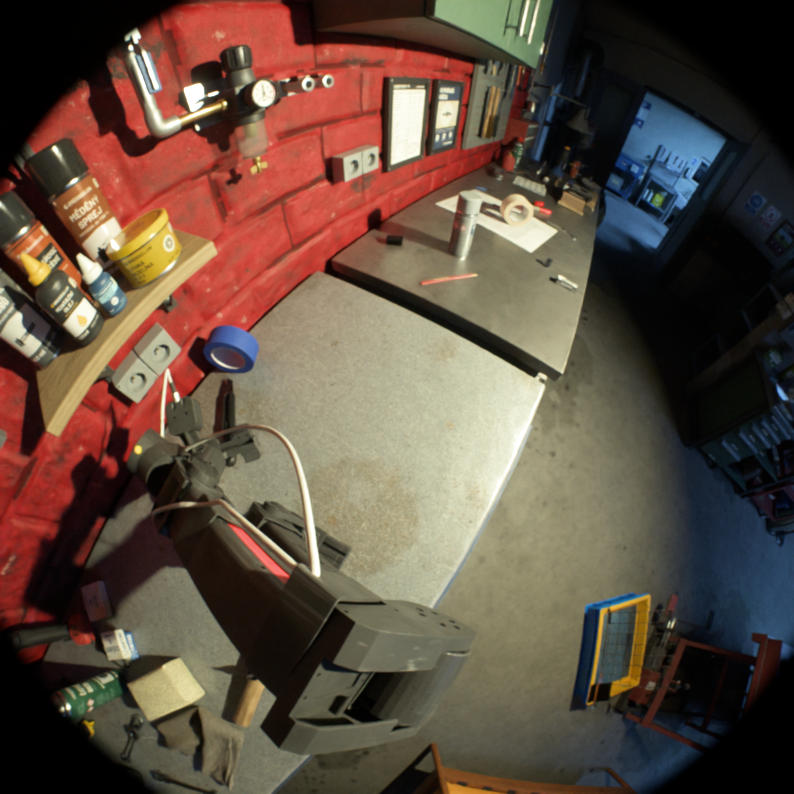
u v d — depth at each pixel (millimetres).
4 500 158
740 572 1023
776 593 836
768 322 833
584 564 1204
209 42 131
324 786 565
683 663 798
